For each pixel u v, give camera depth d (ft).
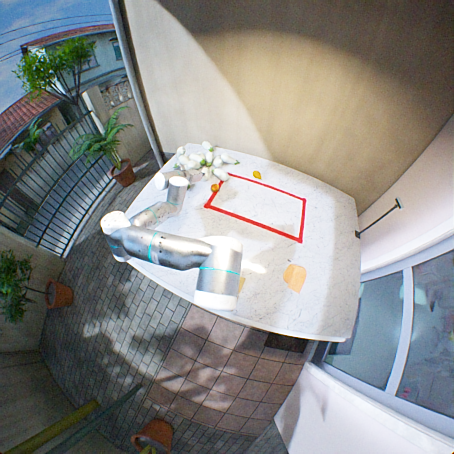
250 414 1.990
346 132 2.185
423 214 1.093
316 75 1.465
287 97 2.259
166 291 4.454
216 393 2.581
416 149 1.036
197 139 4.521
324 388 1.545
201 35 1.269
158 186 2.232
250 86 2.349
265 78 2.033
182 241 1.237
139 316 3.904
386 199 2.500
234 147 4.309
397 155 1.581
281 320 2.039
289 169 3.824
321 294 2.204
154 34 1.129
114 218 1.230
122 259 1.418
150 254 1.160
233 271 1.161
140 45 1.376
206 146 4.066
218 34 1.223
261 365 3.166
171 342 3.555
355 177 2.980
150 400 2.081
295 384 2.556
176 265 1.187
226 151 4.174
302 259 2.571
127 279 4.550
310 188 3.485
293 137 3.144
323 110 2.092
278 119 2.890
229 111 3.202
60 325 2.755
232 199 3.241
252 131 3.541
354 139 2.183
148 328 3.721
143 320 3.849
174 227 2.906
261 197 3.278
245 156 4.048
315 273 2.419
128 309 3.981
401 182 1.844
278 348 3.450
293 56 1.307
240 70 2.023
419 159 1.080
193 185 3.457
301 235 2.818
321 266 2.479
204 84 2.592
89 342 2.861
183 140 4.755
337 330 1.783
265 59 1.597
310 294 2.228
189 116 3.716
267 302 2.215
